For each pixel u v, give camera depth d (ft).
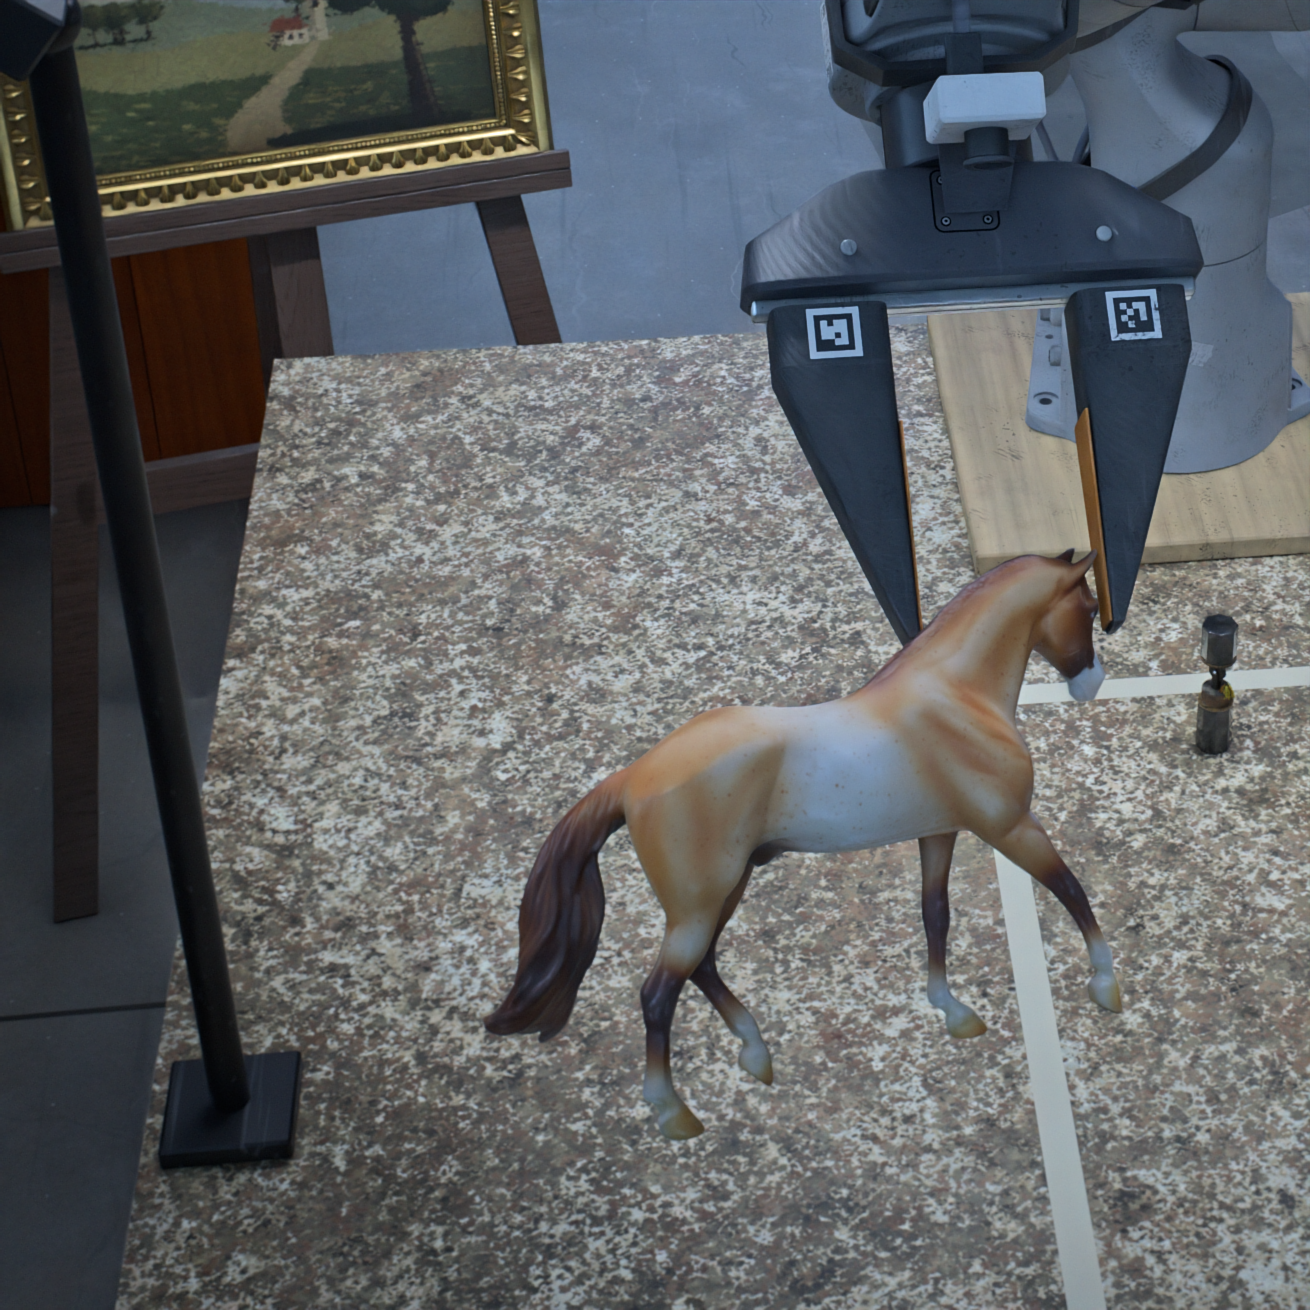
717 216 12.740
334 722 5.344
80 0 7.901
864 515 3.230
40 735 9.629
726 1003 3.110
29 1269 7.735
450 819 5.120
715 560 5.799
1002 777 3.117
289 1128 4.447
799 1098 4.569
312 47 8.156
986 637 3.168
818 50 14.187
